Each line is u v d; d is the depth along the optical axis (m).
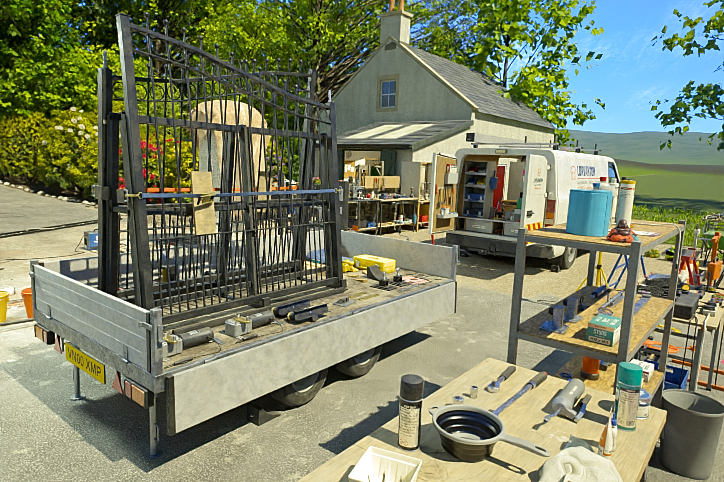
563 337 2.091
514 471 1.313
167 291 3.545
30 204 14.946
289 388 3.248
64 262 3.497
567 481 1.230
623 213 2.088
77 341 2.975
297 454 2.844
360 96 17.750
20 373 3.756
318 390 3.471
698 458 2.763
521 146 9.395
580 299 2.525
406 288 4.256
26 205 14.644
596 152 9.666
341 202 7.709
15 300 5.534
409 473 1.220
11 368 3.836
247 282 3.465
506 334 5.024
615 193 2.607
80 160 16.700
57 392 3.480
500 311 5.817
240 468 2.700
